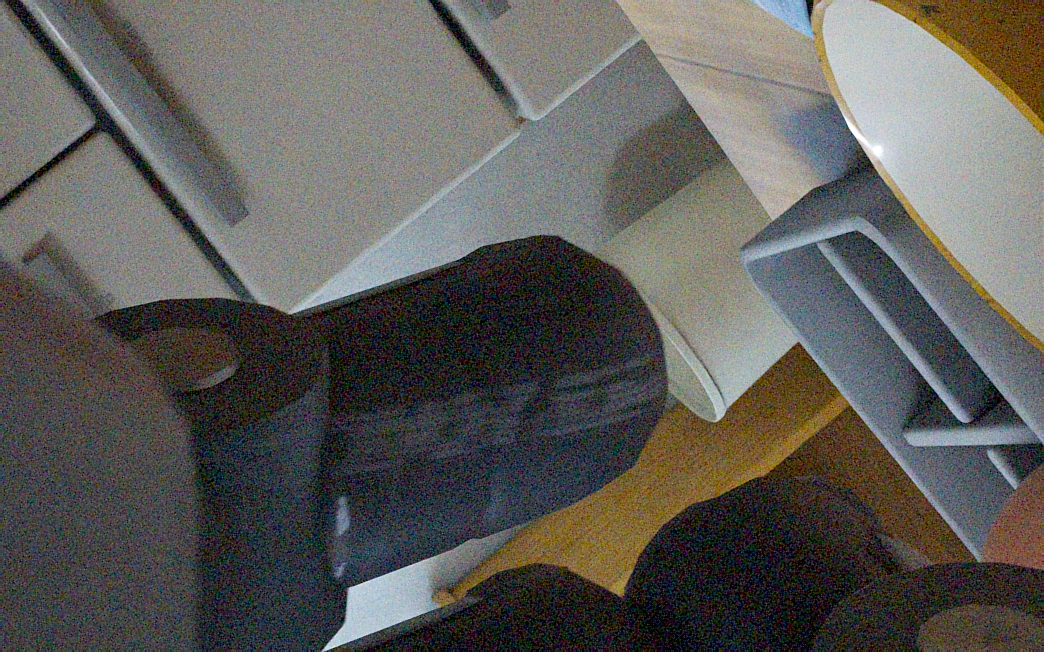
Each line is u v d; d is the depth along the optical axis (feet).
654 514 13.216
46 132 10.407
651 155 13.816
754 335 12.569
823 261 2.563
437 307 0.561
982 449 2.577
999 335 2.154
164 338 0.545
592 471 0.571
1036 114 1.576
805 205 2.455
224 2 10.529
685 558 0.623
